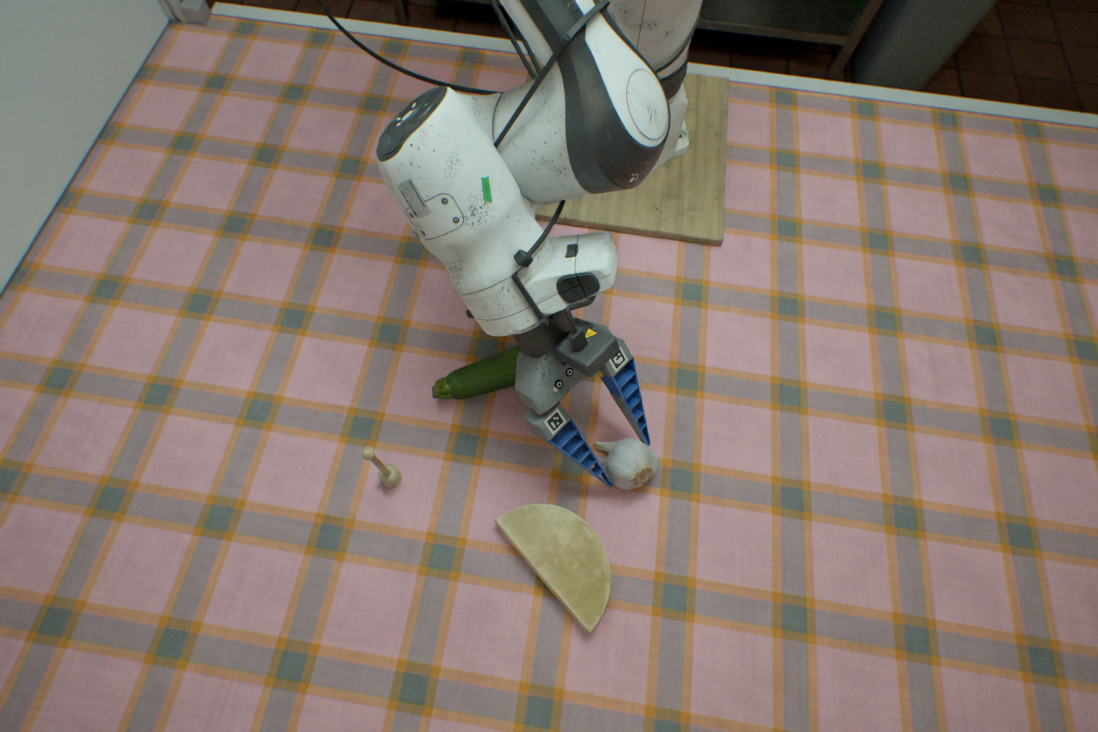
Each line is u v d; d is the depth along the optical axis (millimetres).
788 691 543
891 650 559
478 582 577
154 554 582
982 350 692
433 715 530
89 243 730
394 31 902
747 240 750
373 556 585
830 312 709
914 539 601
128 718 525
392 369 668
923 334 699
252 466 620
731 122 833
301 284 712
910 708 539
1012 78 2082
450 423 643
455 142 392
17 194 700
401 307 701
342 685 539
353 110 829
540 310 451
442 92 398
